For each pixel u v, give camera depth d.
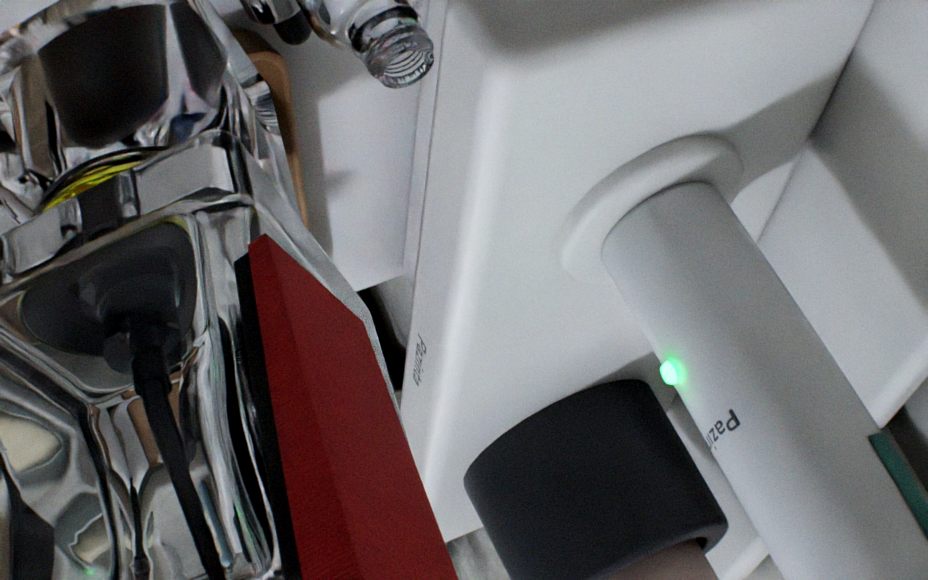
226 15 0.371
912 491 0.197
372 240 0.521
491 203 0.212
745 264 0.217
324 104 0.430
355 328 0.101
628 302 0.229
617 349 0.295
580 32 0.187
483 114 0.193
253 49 0.367
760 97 0.222
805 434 0.200
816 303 0.270
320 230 0.496
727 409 0.208
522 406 0.298
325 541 0.073
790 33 0.208
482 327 0.250
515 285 0.241
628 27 0.189
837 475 0.196
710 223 0.221
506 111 0.191
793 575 0.199
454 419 0.286
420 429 0.301
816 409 0.202
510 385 0.283
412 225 0.509
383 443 0.088
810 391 0.203
